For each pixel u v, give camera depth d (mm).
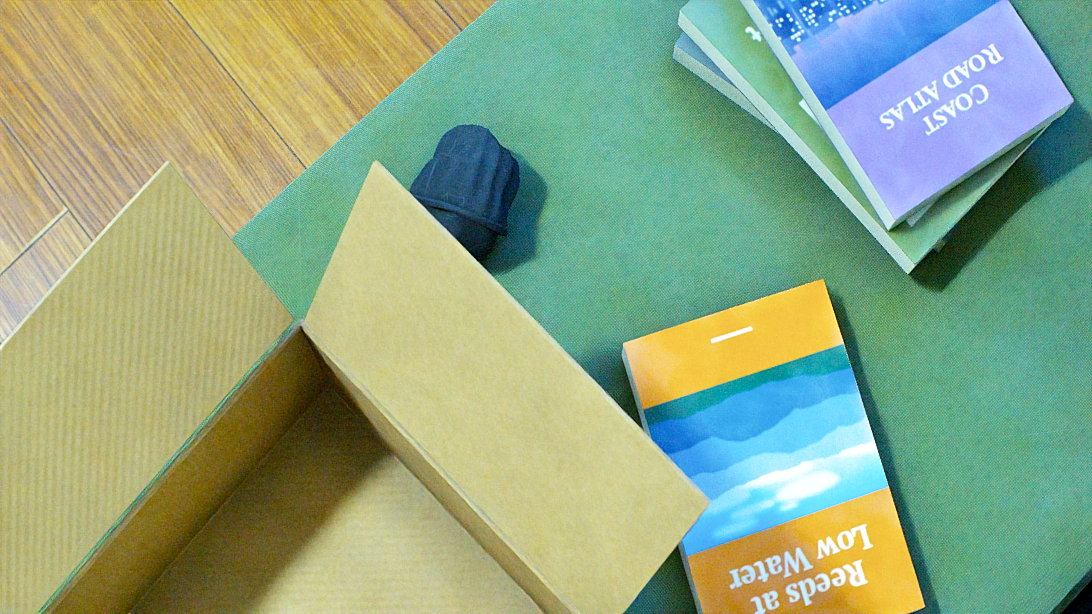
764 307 986
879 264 1018
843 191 987
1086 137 1032
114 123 1456
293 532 985
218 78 1463
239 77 1463
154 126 1456
